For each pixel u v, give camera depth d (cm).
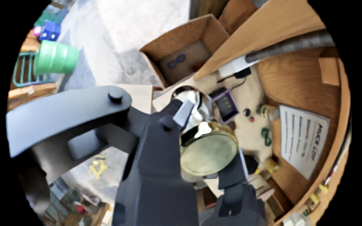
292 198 23.9
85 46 101.0
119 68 116.3
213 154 5.9
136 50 109.8
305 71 11.9
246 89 40.2
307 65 10.0
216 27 39.3
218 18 48.0
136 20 95.0
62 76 113.3
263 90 39.7
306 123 17.5
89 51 104.9
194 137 5.2
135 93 48.9
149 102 50.1
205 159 6.1
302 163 20.4
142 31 101.4
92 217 153.7
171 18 95.6
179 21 97.2
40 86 65.5
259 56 11.6
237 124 45.0
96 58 109.9
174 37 46.4
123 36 102.3
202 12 41.6
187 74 74.2
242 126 45.2
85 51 104.1
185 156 5.7
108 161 162.6
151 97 49.6
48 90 102.0
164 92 43.8
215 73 39.0
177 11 91.5
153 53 53.6
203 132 5.2
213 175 40.8
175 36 45.7
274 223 20.2
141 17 93.6
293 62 15.2
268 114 33.1
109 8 79.9
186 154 5.7
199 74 27.5
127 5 82.8
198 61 71.1
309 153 16.1
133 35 102.8
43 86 75.0
